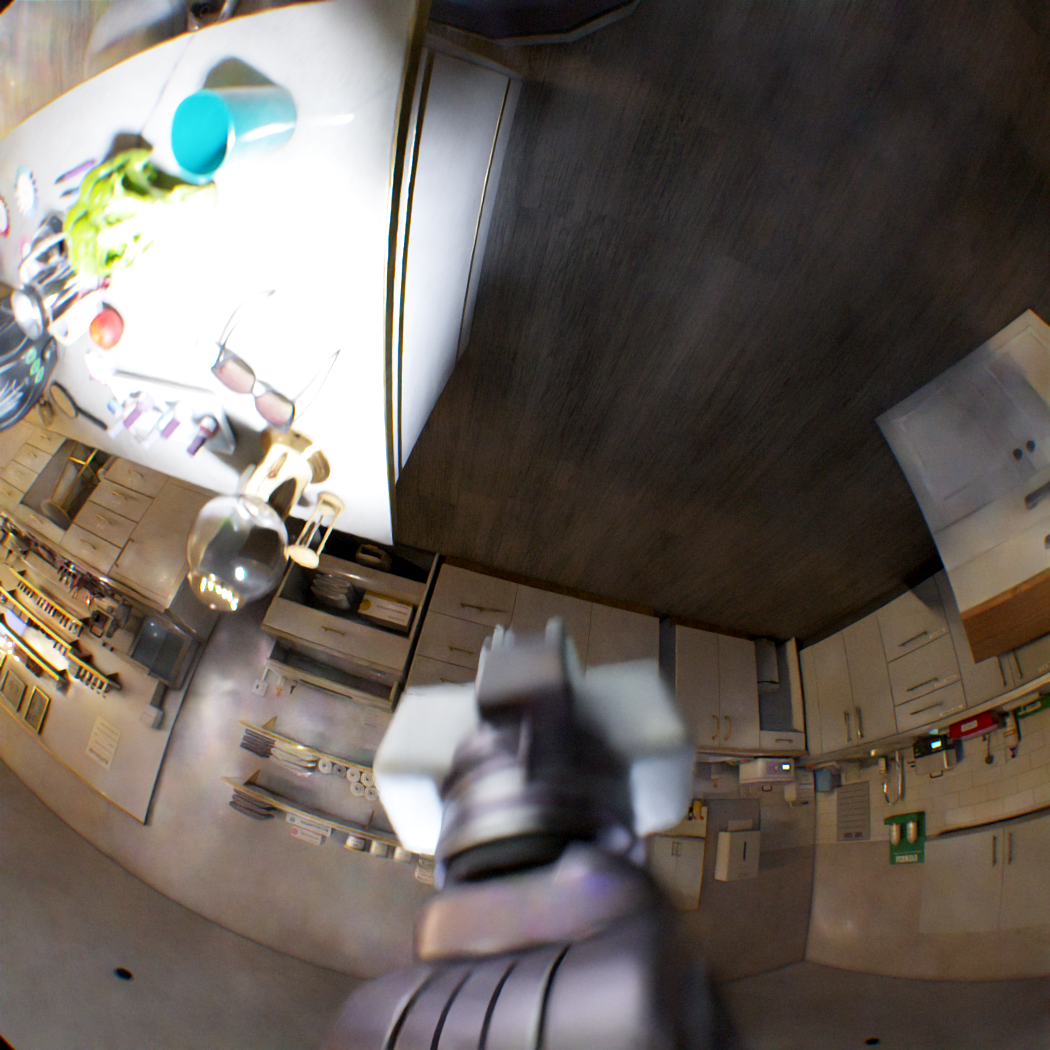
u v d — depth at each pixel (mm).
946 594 1470
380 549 2359
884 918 1230
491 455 1656
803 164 633
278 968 1029
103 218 188
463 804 100
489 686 125
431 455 1708
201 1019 432
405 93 219
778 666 2625
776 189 709
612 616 2317
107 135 171
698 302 1016
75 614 1740
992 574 641
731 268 913
